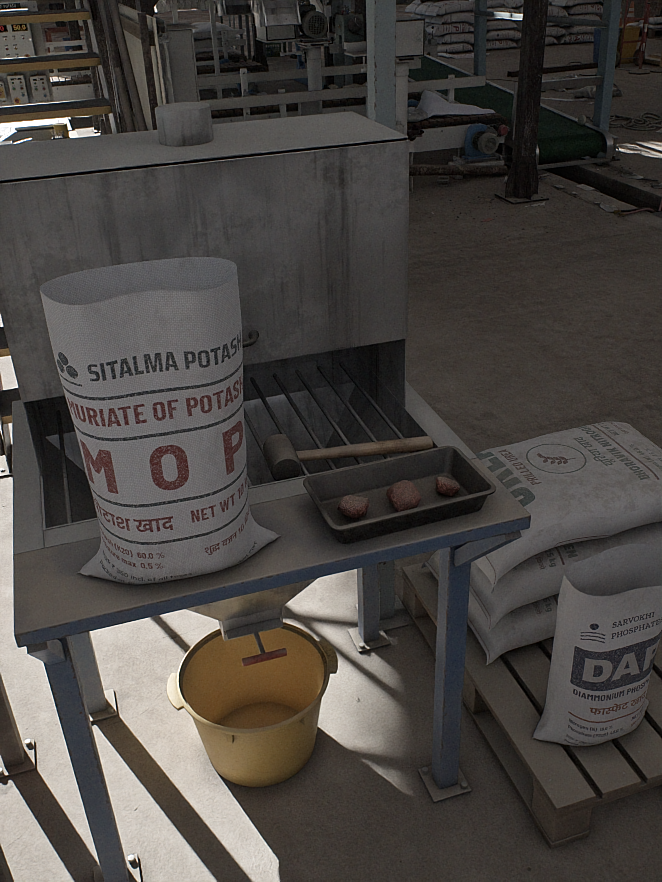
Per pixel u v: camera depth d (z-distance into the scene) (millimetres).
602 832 1988
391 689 2393
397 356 1797
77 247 1446
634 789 1945
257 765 2065
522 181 6671
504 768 2132
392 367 1839
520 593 2163
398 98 6683
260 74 8524
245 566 1371
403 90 6658
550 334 4466
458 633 1850
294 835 2012
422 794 2096
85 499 1834
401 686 2402
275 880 1917
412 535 1425
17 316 1470
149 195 1442
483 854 1952
